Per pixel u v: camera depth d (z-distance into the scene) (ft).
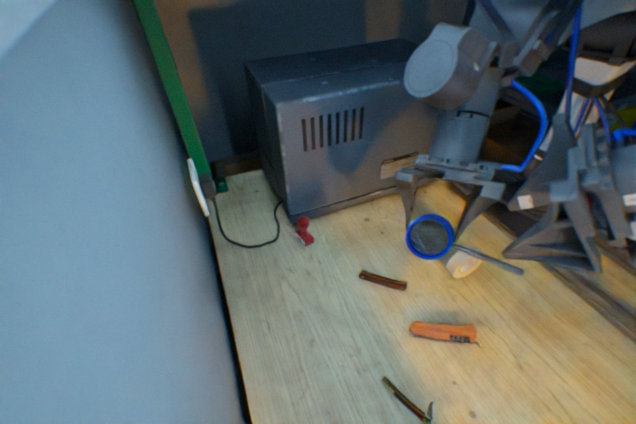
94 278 0.490
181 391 0.756
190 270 1.348
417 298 2.039
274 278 2.183
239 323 1.942
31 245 0.370
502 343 1.818
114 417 0.438
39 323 0.345
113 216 0.646
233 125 5.759
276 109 1.914
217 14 4.690
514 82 1.186
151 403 0.569
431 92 1.045
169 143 2.023
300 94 1.977
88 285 0.466
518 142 5.572
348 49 2.651
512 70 1.180
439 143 1.243
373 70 2.261
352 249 2.361
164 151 1.677
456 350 1.791
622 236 0.950
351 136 2.227
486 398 1.617
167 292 0.877
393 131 2.345
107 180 0.677
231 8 4.709
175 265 1.081
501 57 1.072
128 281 0.620
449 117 1.218
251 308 2.016
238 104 5.565
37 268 0.368
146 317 0.660
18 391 0.296
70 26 0.783
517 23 1.071
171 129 2.461
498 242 2.381
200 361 1.043
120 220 0.678
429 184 2.933
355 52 2.584
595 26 1.549
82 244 0.485
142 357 0.583
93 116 0.723
